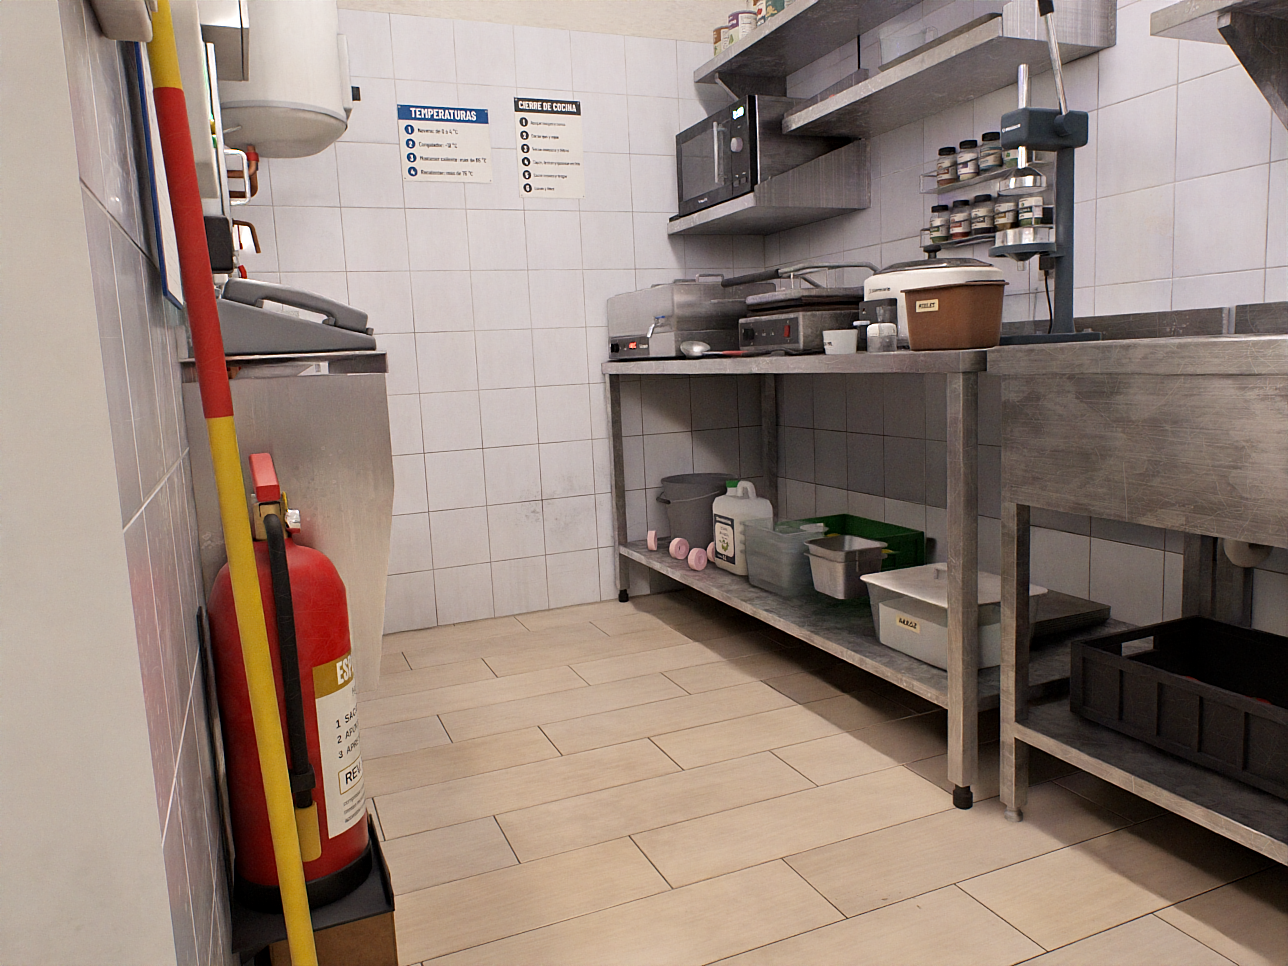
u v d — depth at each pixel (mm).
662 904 1527
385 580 1258
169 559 799
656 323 2831
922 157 2705
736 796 1886
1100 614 2164
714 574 2856
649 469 3473
